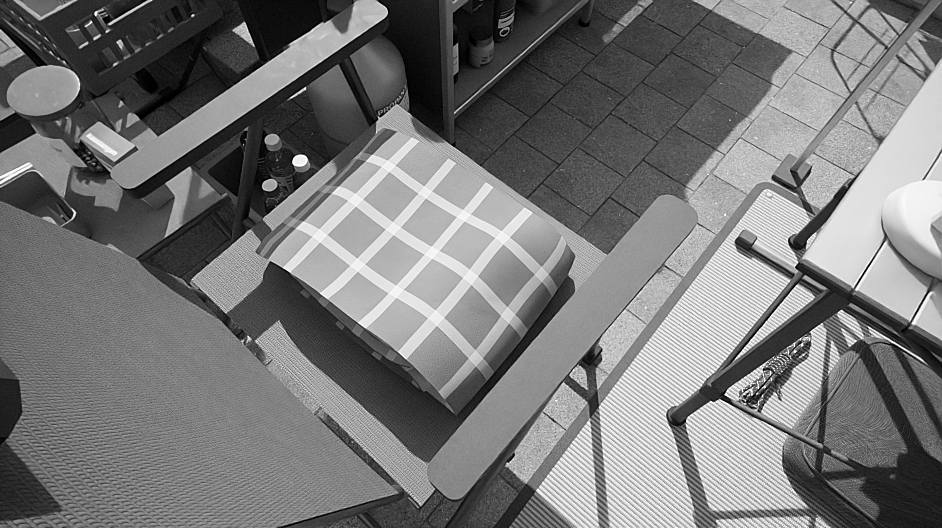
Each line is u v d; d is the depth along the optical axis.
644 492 1.215
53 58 1.155
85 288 0.618
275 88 0.850
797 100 1.737
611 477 1.228
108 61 1.120
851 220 0.690
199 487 0.426
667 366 1.343
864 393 1.257
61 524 0.293
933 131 0.755
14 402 0.278
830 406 1.244
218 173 1.434
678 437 1.269
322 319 0.924
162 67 1.756
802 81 1.773
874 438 1.210
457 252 0.848
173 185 1.059
